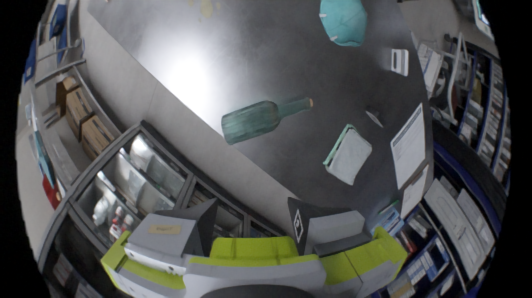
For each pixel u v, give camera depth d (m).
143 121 1.114
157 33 0.252
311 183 0.449
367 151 0.400
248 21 0.267
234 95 0.332
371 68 0.312
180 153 1.351
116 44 0.829
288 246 0.053
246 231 1.349
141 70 0.992
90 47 0.726
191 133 1.277
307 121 0.367
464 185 0.616
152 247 0.056
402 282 0.841
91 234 0.349
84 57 0.740
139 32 0.240
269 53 0.299
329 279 0.057
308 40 0.288
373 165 0.442
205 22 0.260
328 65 0.312
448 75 0.401
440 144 0.930
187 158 1.378
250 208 1.684
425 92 0.332
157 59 0.278
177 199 1.002
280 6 0.256
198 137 1.297
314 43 0.291
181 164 1.233
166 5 0.227
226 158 1.399
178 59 0.286
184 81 0.308
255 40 0.286
